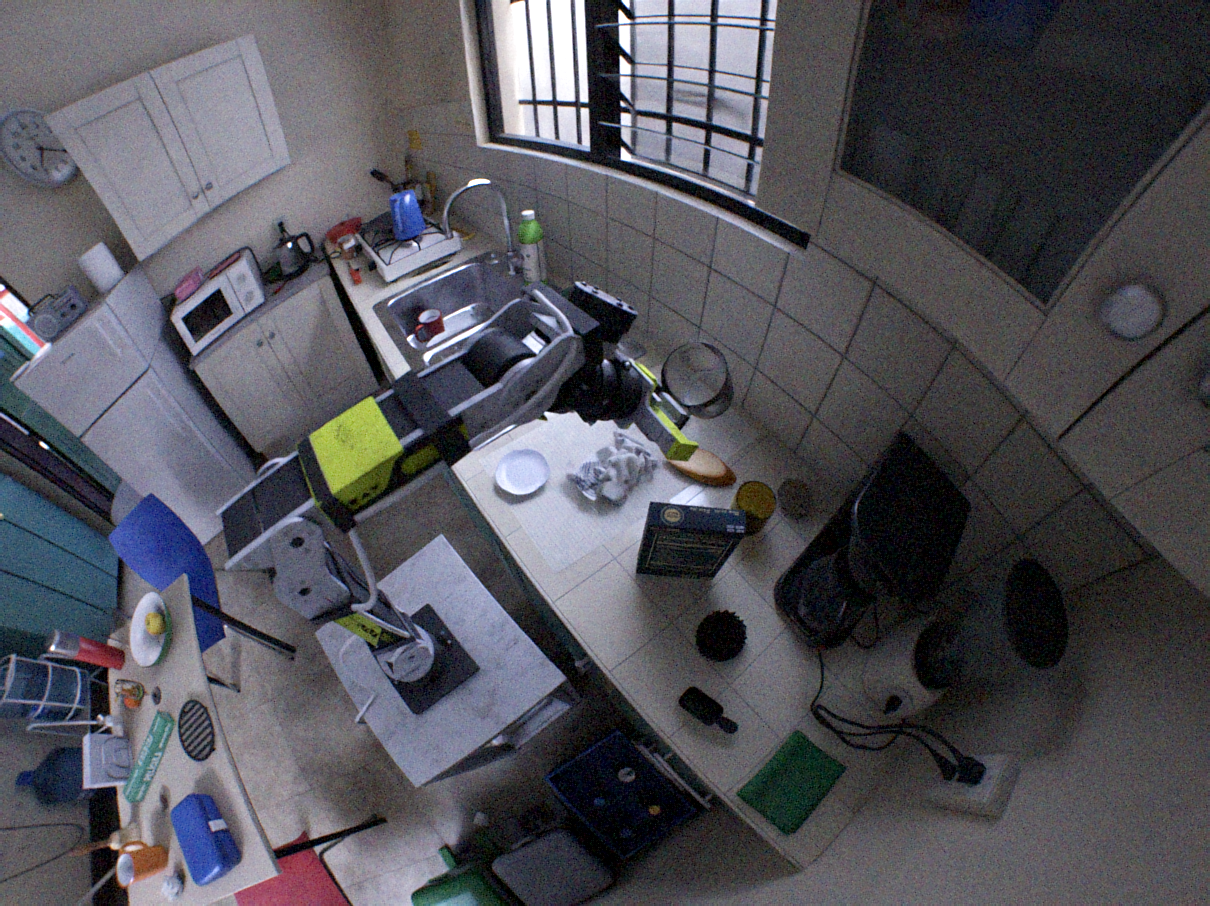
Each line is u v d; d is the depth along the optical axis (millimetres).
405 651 470
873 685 498
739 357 834
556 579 706
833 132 198
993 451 392
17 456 794
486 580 1627
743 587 677
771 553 709
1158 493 85
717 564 631
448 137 1249
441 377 314
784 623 631
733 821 715
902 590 358
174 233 913
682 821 934
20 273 542
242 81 695
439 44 854
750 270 677
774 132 242
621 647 633
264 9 619
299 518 240
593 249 1031
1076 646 221
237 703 1208
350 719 1261
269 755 1089
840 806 406
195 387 1438
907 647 461
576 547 737
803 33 148
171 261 1119
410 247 1326
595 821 978
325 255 1807
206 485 1498
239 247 1391
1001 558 417
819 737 498
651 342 1041
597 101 713
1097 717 143
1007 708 275
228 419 1797
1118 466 107
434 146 1387
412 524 1778
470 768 724
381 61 1139
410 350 1069
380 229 1403
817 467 791
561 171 921
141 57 465
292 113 1078
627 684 596
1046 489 308
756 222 643
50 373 599
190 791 461
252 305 1389
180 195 833
